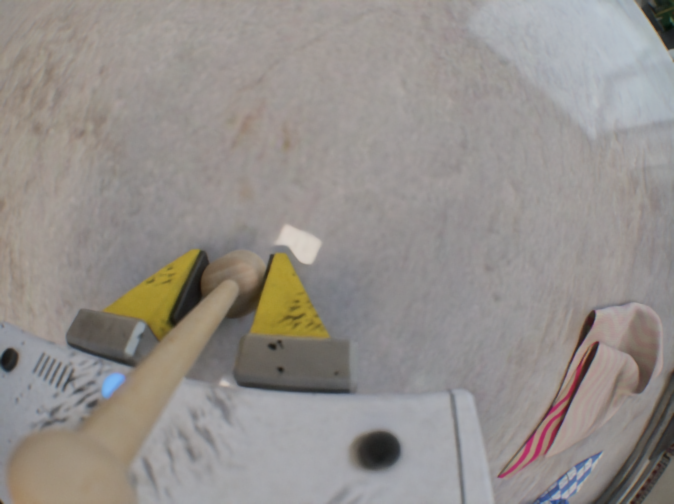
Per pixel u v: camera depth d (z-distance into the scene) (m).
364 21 0.114
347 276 0.120
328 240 0.118
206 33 0.102
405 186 0.122
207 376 0.112
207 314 0.054
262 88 0.109
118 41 0.094
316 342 0.059
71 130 0.093
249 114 0.109
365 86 0.116
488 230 0.130
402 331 0.126
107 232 0.101
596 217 0.147
